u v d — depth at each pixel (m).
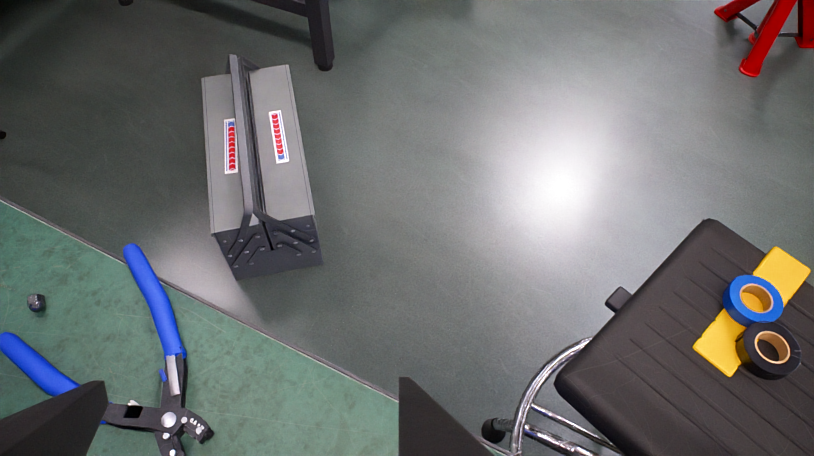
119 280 0.476
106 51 1.786
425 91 1.696
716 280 0.701
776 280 0.698
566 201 1.492
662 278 0.703
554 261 1.400
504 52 1.784
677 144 1.593
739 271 0.707
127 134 1.609
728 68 1.752
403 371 1.257
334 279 1.374
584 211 1.476
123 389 0.428
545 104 1.670
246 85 1.445
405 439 0.100
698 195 1.503
